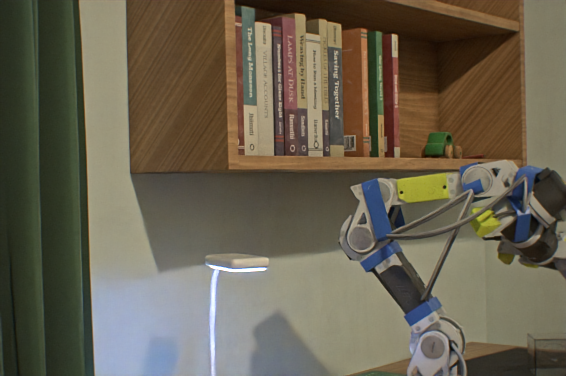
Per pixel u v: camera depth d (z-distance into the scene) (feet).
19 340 4.357
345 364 6.582
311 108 5.341
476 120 7.267
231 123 4.698
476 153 7.273
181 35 4.870
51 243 4.533
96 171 4.982
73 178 4.479
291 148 5.198
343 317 6.571
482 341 8.021
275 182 6.051
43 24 4.503
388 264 4.882
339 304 6.539
